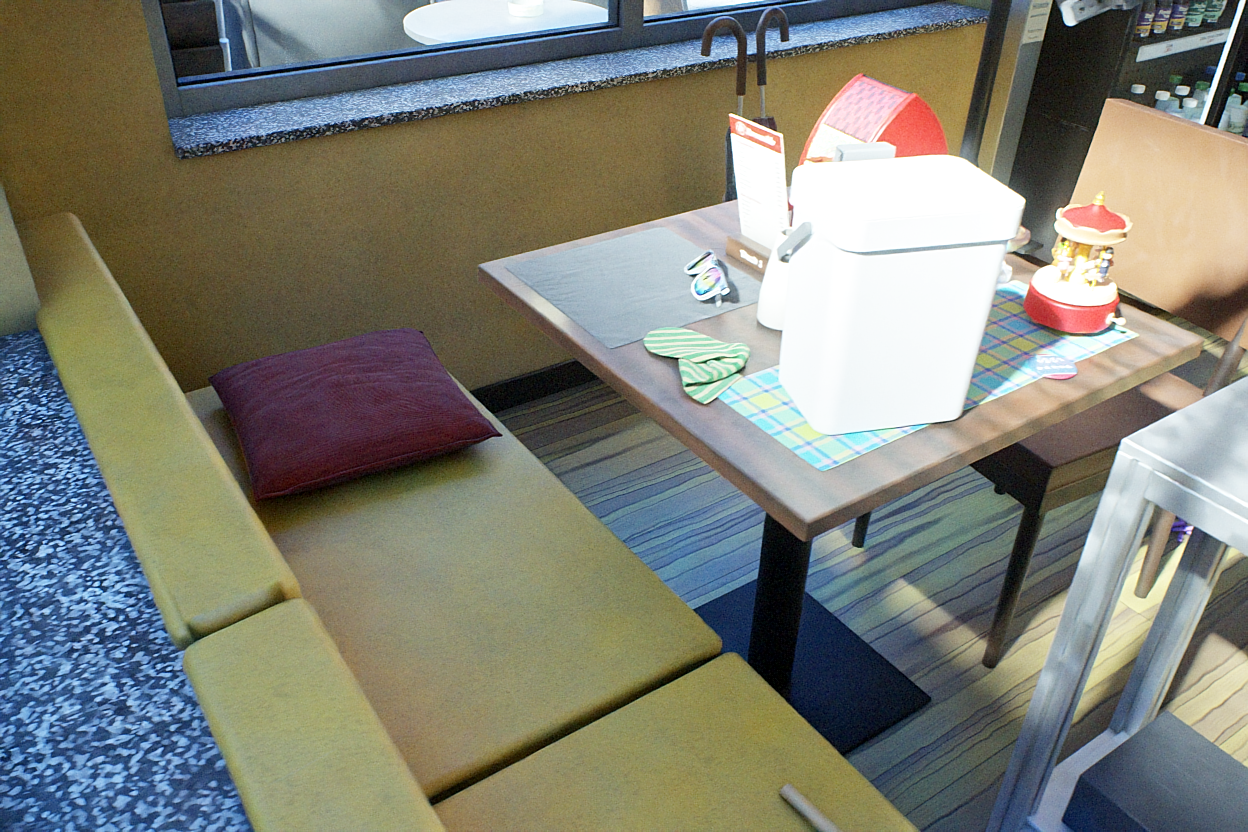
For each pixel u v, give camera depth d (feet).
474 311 7.715
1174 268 5.848
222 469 3.201
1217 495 3.380
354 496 4.887
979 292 3.500
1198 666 6.129
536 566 4.498
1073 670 4.106
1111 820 4.406
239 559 2.856
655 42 8.141
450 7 9.787
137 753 2.421
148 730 2.477
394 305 7.301
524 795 3.525
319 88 6.822
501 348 8.025
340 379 5.108
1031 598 6.587
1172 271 5.862
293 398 5.024
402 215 7.005
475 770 3.630
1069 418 5.585
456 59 7.268
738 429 3.756
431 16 9.459
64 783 2.350
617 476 7.589
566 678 3.966
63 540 3.048
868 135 4.668
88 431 3.414
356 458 4.831
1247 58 11.570
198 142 6.003
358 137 6.572
